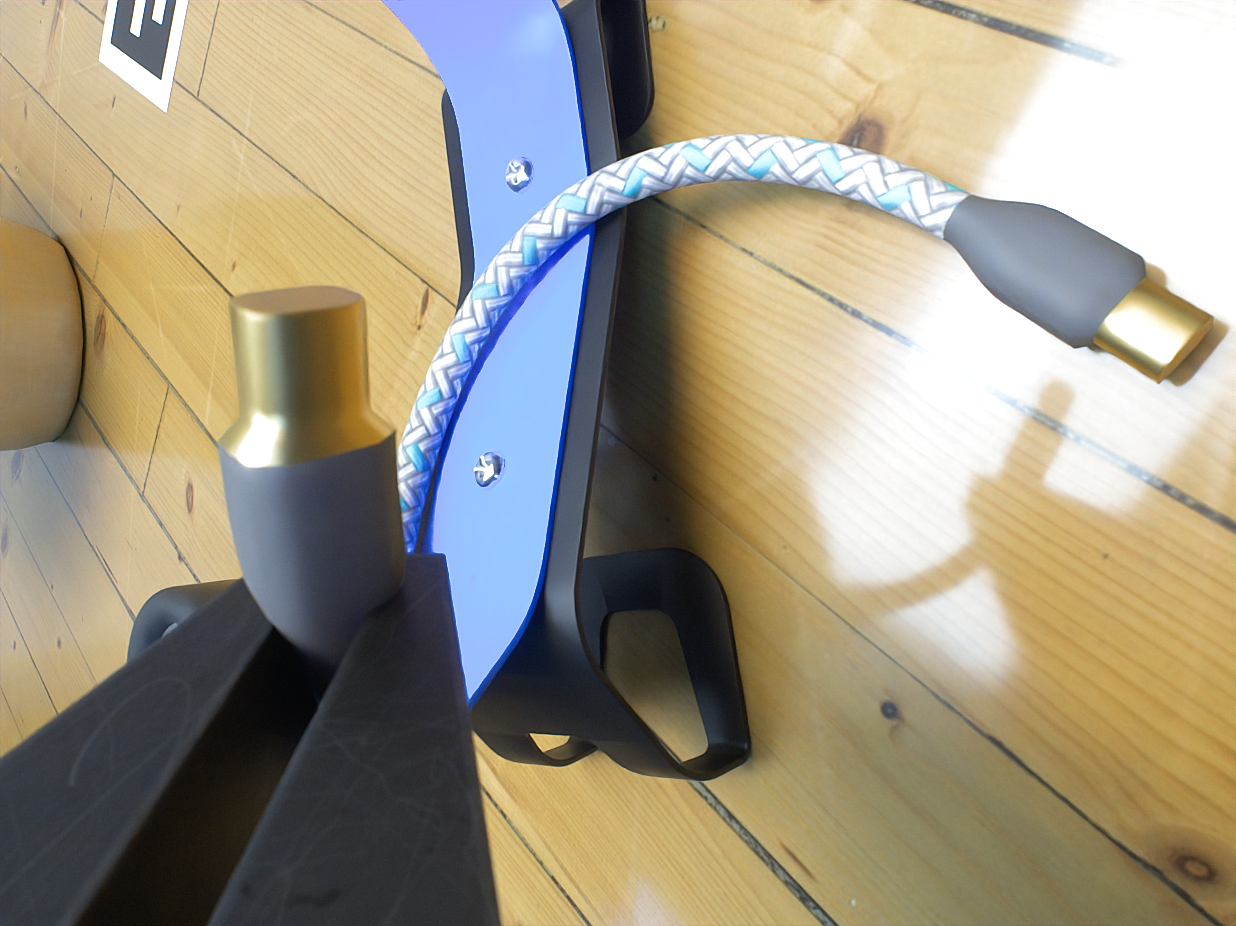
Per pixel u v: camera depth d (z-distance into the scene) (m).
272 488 0.073
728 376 0.178
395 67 0.246
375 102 0.252
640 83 0.188
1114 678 0.135
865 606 0.161
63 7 0.405
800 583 0.169
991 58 0.144
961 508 0.149
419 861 0.057
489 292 0.177
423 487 0.177
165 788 0.064
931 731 0.154
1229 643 0.126
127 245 0.366
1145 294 0.122
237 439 0.074
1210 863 0.128
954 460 0.150
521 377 0.173
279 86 0.286
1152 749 0.132
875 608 0.160
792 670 0.171
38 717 0.458
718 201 0.179
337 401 0.075
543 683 0.158
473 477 0.173
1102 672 0.136
